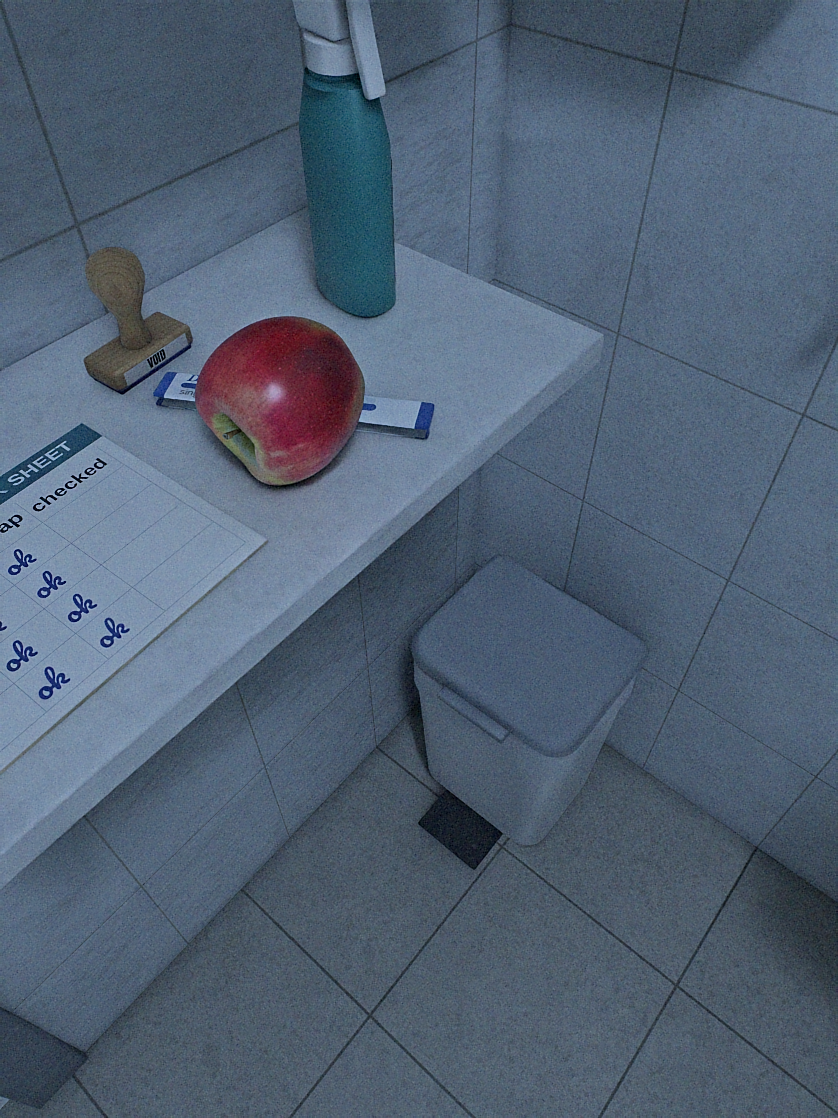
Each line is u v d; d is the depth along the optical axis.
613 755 1.355
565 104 0.734
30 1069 0.972
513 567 1.099
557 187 0.791
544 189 0.802
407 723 1.395
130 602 0.389
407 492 0.439
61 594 0.392
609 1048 1.087
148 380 0.501
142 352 0.491
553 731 0.943
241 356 0.389
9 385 0.498
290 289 0.564
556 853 1.252
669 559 1.000
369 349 0.520
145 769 0.861
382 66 0.630
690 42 0.636
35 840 0.329
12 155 0.453
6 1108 1.047
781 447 0.801
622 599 1.108
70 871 0.848
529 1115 1.040
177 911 1.091
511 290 0.907
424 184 0.739
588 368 0.535
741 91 0.633
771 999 1.123
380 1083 1.063
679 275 0.762
